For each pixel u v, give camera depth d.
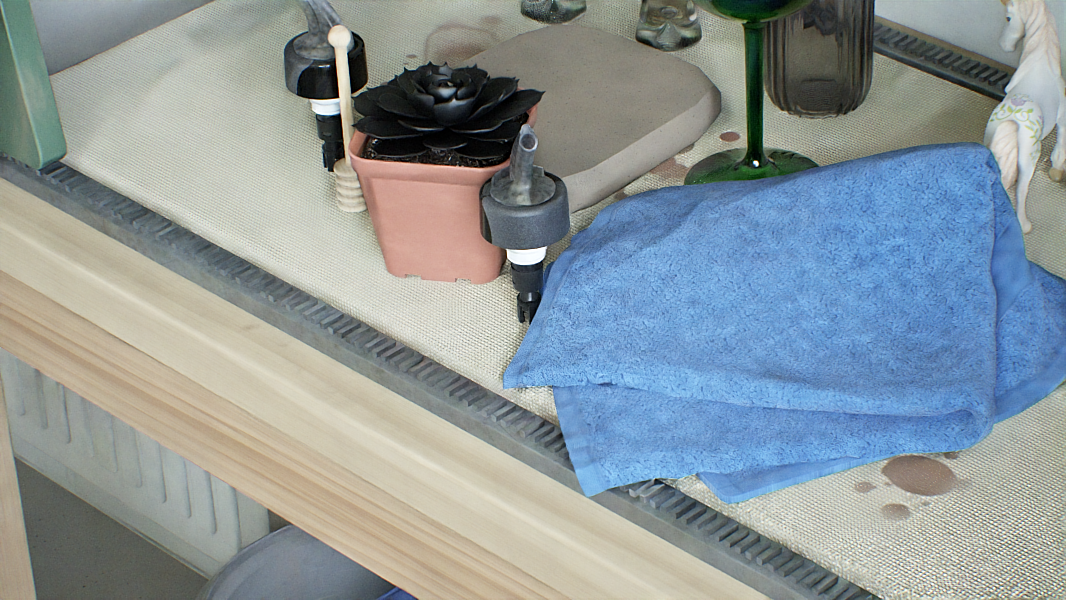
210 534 2.653
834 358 1.572
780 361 1.571
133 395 1.782
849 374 1.558
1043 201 1.733
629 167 1.759
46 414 2.779
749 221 1.653
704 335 1.587
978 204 1.616
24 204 1.808
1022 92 1.689
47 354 1.836
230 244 1.743
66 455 2.783
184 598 2.874
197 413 1.738
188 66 1.914
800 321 1.595
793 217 1.652
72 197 1.788
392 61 1.907
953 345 1.569
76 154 1.828
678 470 1.517
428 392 1.603
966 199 1.617
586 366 1.576
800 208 1.655
